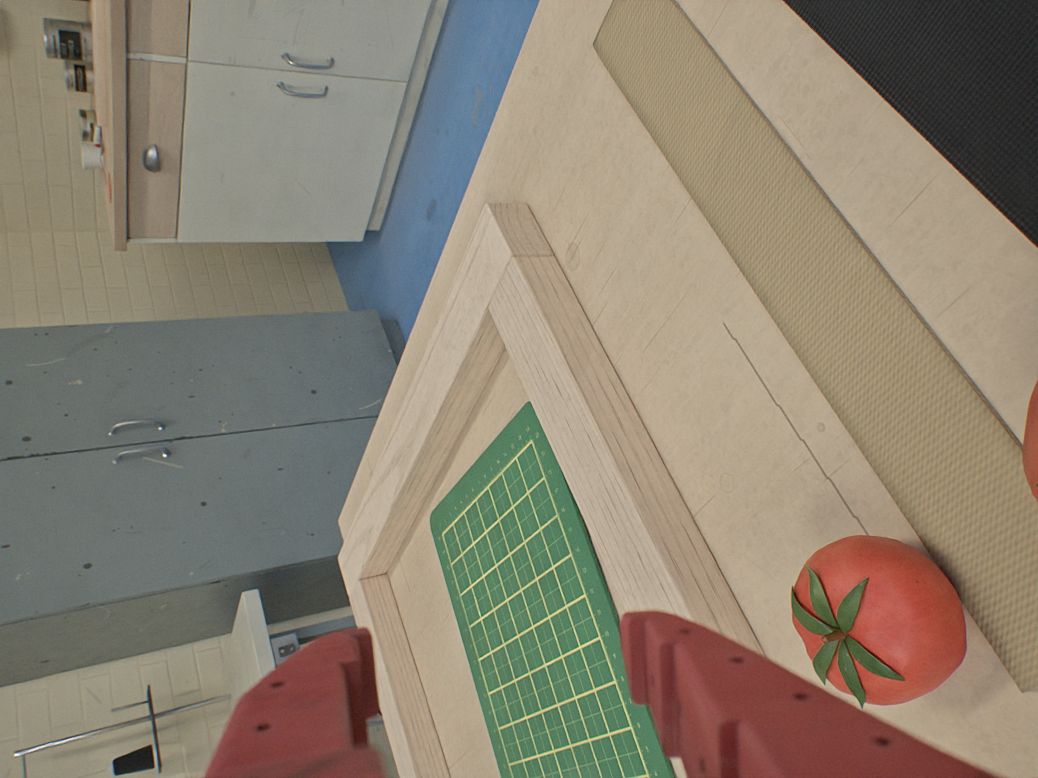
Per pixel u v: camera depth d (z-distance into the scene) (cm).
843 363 31.6
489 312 51.3
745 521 37.5
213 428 244.2
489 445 58.0
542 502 52.4
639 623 10.5
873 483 31.4
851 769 6.5
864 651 27.1
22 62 263.5
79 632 213.8
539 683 55.1
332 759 5.2
